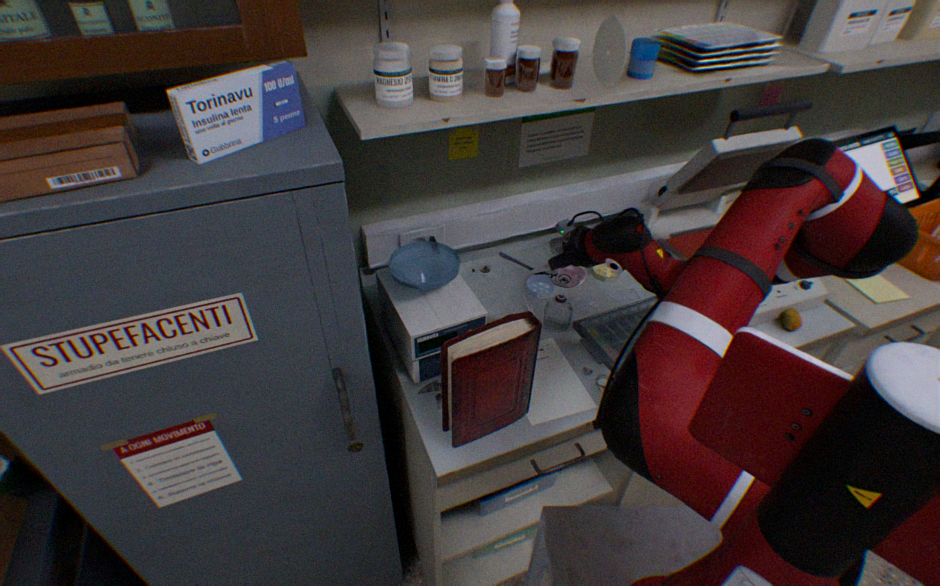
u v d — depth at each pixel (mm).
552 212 1389
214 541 1093
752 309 644
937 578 422
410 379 1098
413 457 1167
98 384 751
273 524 1138
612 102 1001
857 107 1695
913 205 1604
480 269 1398
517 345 860
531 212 1360
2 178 574
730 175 1269
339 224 743
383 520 1314
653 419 605
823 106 1627
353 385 962
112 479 875
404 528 1741
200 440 897
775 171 675
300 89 901
